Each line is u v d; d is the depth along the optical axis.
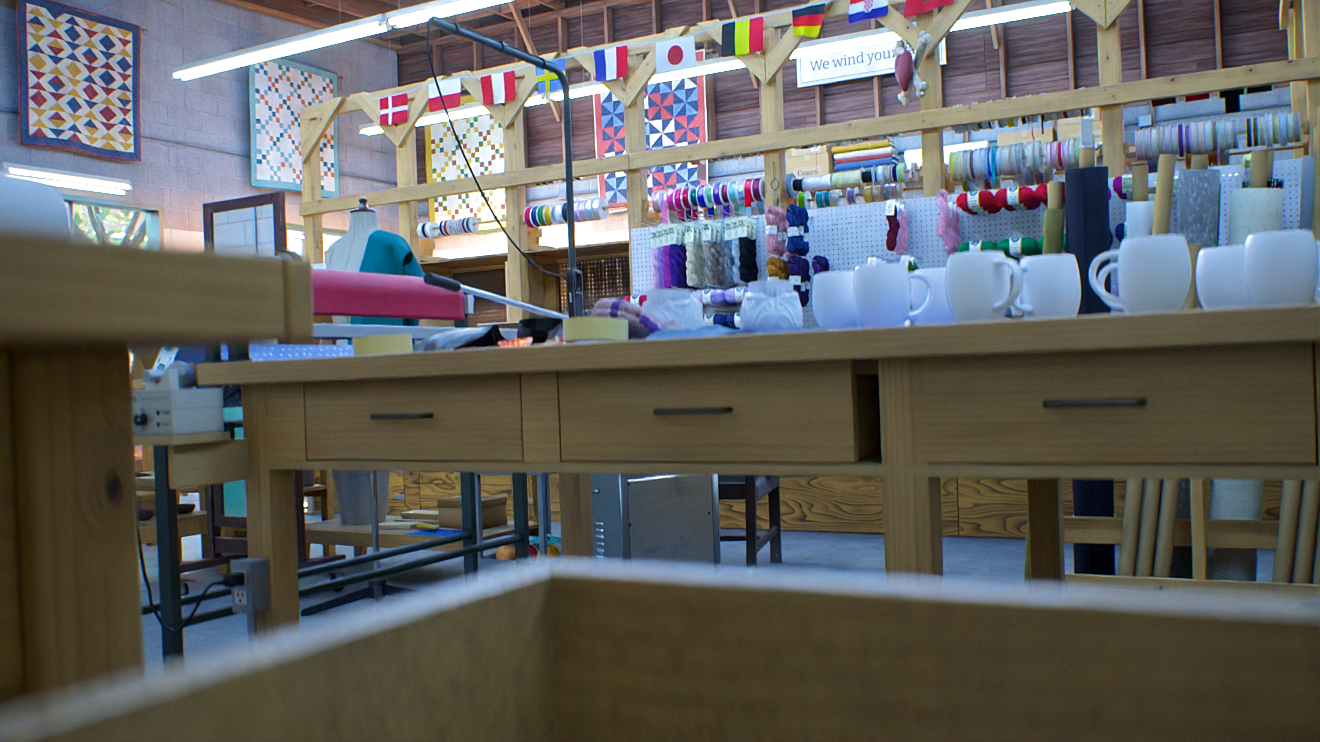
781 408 1.695
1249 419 1.392
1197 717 0.286
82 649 0.413
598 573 0.373
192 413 2.123
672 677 0.360
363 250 4.063
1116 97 4.953
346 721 0.295
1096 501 3.922
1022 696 0.307
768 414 1.706
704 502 3.931
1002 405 1.538
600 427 1.850
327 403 2.143
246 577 2.191
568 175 3.326
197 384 2.391
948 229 5.227
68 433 0.412
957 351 1.509
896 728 0.325
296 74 12.094
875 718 0.328
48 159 9.655
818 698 0.336
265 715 0.271
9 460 0.399
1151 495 3.585
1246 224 3.590
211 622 4.000
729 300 5.641
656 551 3.779
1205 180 3.630
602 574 0.372
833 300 1.951
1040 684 0.305
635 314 1.999
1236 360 1.398
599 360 1.780
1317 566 3.365
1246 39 9.416
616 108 12.102
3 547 0.396
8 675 0.396
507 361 1.866
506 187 6.591
